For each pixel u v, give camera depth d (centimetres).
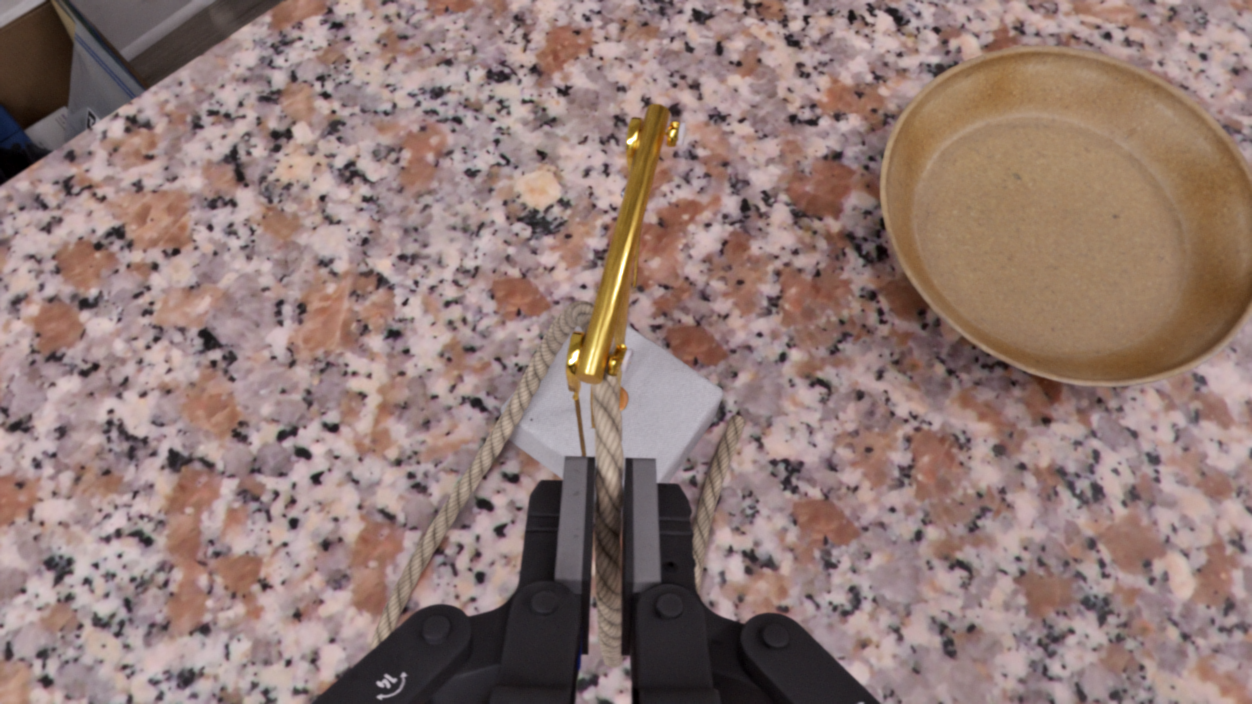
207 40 152.2
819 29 41.1
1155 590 32.6
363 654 31.6
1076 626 32.2
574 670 17.0
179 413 34.5
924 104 37.3
